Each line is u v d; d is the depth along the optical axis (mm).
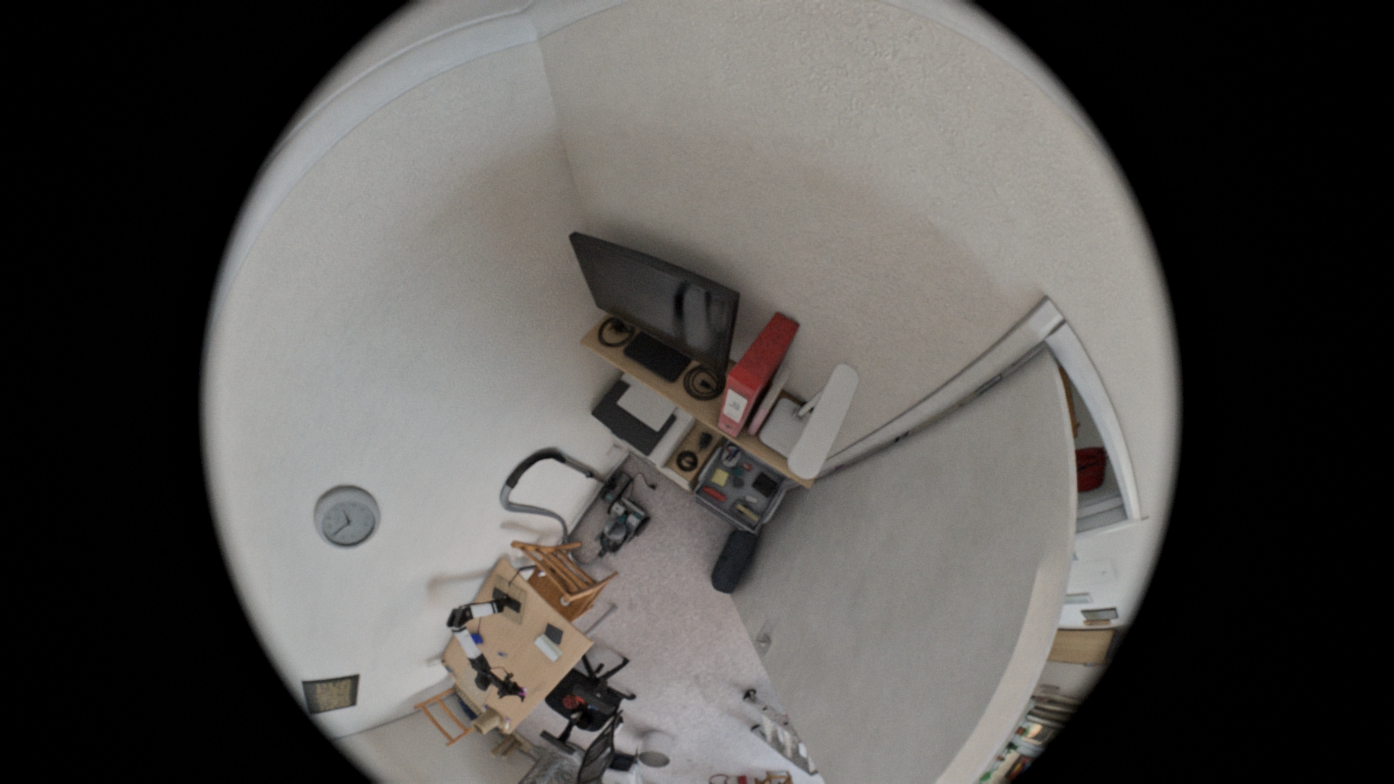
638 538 1917
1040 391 201
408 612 595
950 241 244
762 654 772
